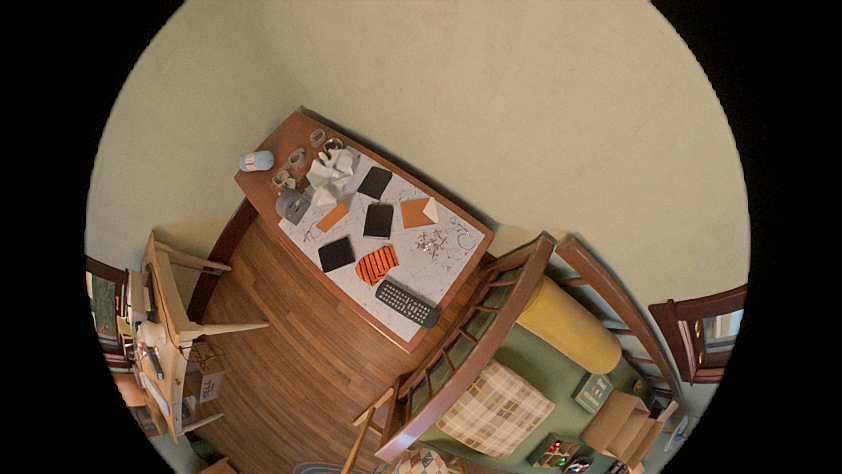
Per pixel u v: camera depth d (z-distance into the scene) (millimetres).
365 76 454
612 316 561
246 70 529
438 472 365
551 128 287
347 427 890
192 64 226
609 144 217
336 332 1048
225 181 846
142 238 363
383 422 911
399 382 879
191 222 717
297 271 1129
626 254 340
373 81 459
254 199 672
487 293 837
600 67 130
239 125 725
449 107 409
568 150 296
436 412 406
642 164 182
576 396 507
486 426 459
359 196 665
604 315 606
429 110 455
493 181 537
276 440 797
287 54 482
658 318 307
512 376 500
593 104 189
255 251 1156
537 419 451
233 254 1147
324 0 219
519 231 646
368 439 871
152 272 363
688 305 169
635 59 71
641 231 263
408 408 542
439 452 847
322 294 1100
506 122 349
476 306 758
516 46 196
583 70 156
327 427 880
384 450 369
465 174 597
